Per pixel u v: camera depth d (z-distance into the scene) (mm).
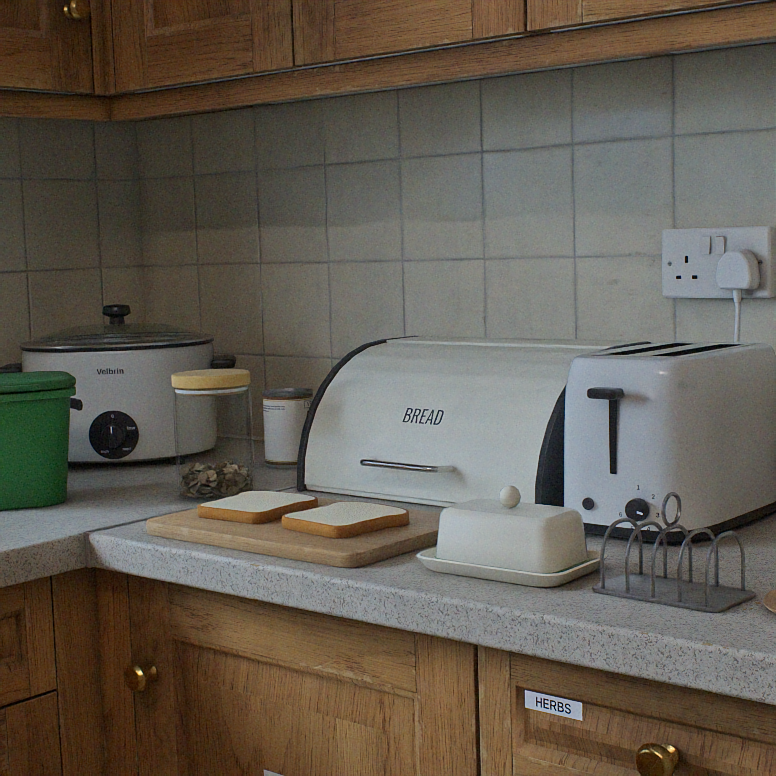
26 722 1563
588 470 1444
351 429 1741
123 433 1987
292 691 1437
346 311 2122
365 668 1360
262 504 1548
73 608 1607
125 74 1925
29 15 1859
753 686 1046
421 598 1251
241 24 1770
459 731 1290
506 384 1639
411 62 1626
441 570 1316
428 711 1312
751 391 1477
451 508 1327
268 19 1738
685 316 1750
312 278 2161
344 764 1394
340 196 2106
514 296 1917
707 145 1707
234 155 2245
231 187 2257
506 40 1537
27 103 1882
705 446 1405
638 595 1202
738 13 1358
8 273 2209
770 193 1660
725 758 1115
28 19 1859
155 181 2376
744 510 1471
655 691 1148
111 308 2079
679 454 1389
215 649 1508
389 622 1279
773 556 1346
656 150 1752
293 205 2171
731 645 1062
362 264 2091
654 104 1748
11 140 2202
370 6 1629
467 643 1273
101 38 1946
